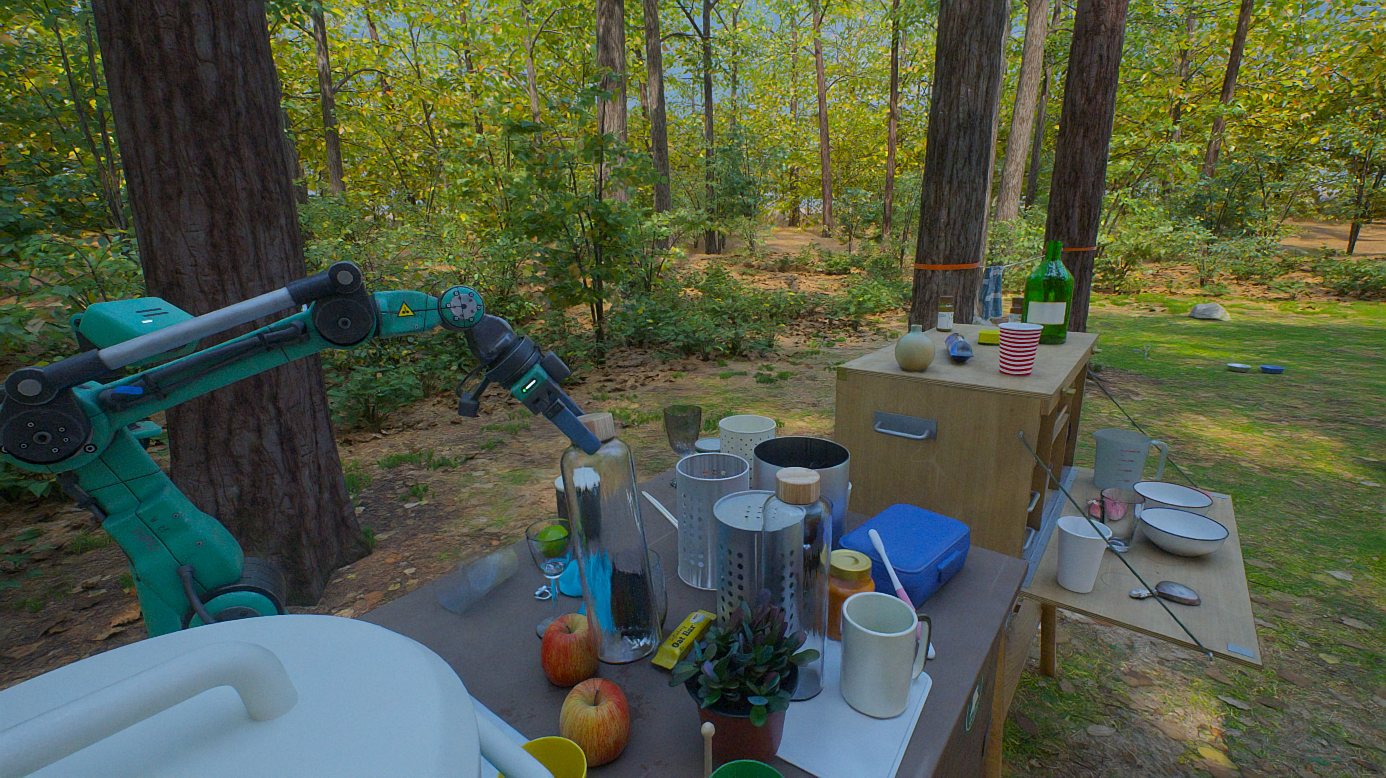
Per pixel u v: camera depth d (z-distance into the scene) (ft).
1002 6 9.419
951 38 9.584
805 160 132.102
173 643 0.986
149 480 1.580
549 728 2.186
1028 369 3.906
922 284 10.562
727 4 126.553
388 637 1.002
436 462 12.322
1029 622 5.937
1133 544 4.334
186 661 0.746
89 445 1.421
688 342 22.964
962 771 2.959
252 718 0.821
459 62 150.965
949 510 3.990
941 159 9.987
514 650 2.604
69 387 1.332
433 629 2.754
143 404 1.478
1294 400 16.040
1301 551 8.584
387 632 1.018
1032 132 135.975
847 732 2.137
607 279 21.076
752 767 1.653
